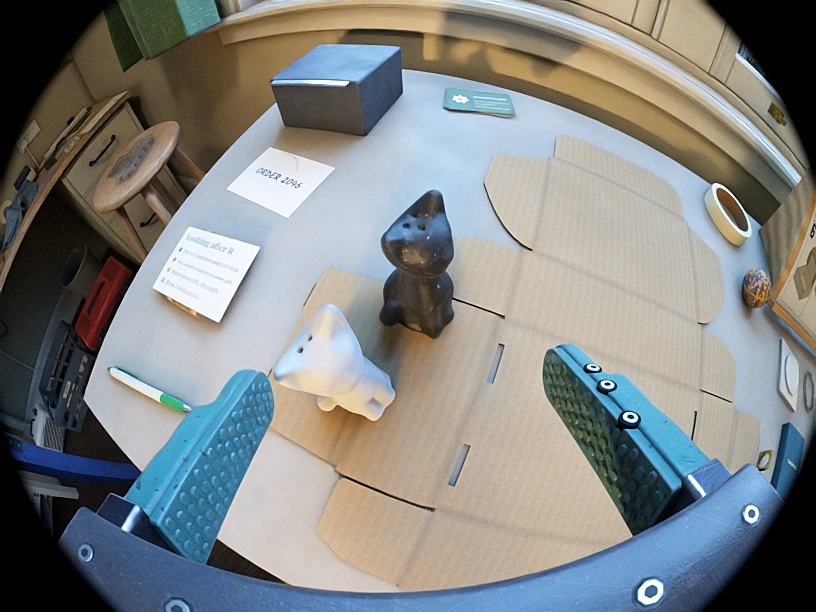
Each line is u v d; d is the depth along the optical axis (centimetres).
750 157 28.2
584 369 8.6
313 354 12.7
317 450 20.7
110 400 21.9
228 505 6.6
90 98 74.3
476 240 27.2
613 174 30.9
